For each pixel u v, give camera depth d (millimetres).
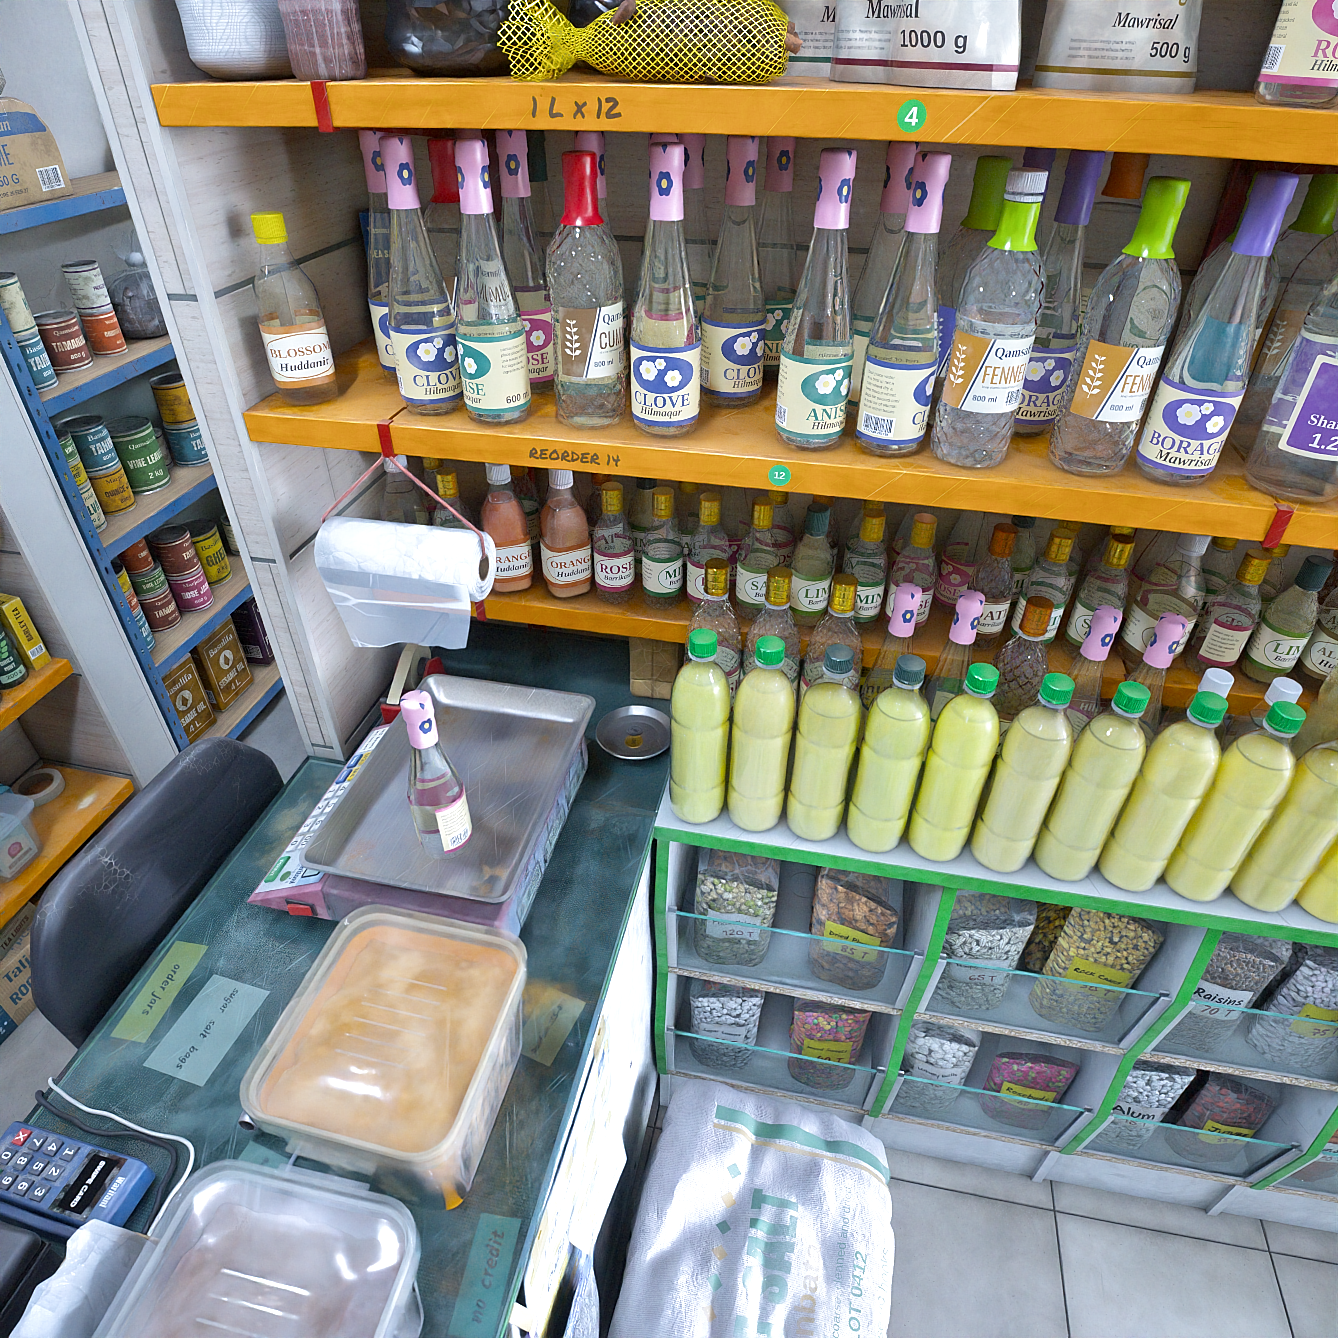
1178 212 712
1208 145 638
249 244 941
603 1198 1097
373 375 1067
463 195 810
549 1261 871
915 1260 1553
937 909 1204
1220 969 1222
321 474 1140
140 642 2168
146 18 759
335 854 992
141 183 829
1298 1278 1518
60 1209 760
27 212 1698
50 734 2116
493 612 1281
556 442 906
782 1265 1186
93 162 2095
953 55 686
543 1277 852
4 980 1845
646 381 868
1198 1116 1452
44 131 1732
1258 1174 1446
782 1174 1304
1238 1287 1509
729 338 924
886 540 1329
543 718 1194
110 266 2194
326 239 1077
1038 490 828
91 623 1941
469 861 992
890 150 812
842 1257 1208
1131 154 849
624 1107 1344
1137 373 773
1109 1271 1535
